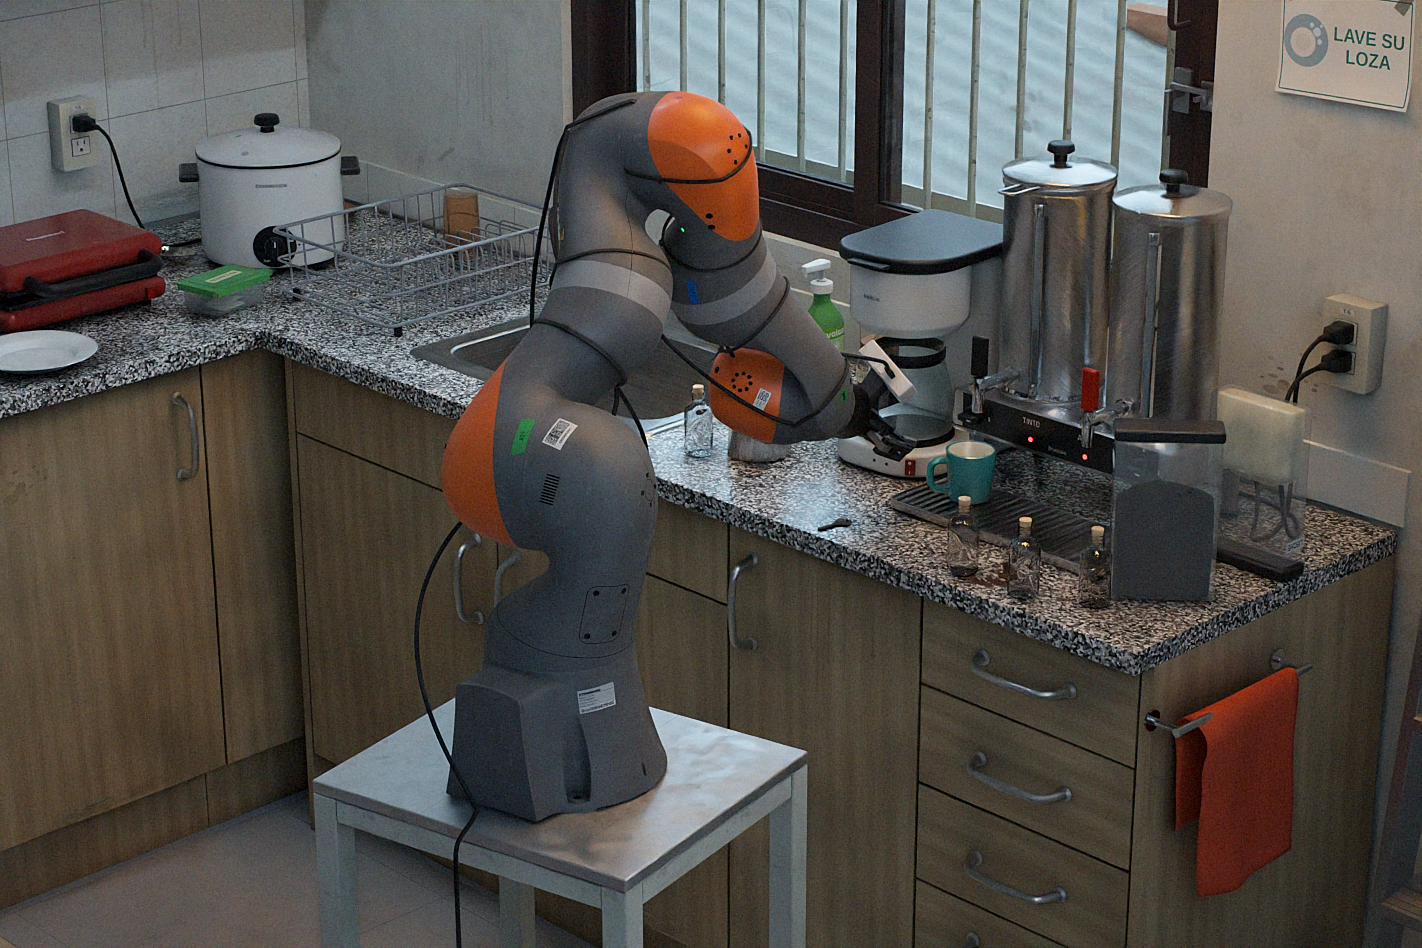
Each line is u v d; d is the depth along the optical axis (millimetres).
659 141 3408
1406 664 3998
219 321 4765
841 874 4117
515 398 3318
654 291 3380
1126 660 3582
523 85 5001
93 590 4677
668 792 3414
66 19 5043
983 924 3938
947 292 4025
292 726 5041
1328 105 3859
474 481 3300
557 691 3343
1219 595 3732
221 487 4802
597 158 3448
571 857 3269
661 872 3286
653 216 4852
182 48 5222
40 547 4585
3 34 4965
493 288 4858
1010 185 3922
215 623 4866
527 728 3316
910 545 3887
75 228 4830
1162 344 3822
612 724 3377
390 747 3523
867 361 3871
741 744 3529
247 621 4912
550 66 4940
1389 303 3870
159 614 4781
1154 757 3658
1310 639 3844
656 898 4431
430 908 4820
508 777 3341
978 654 3811
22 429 4507
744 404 3668
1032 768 3799
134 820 4938
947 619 3841
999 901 3905
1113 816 3719
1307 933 4036
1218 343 3862
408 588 4685
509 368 3349
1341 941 4108
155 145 5235
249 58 5327
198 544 4799
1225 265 3839
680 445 4235
